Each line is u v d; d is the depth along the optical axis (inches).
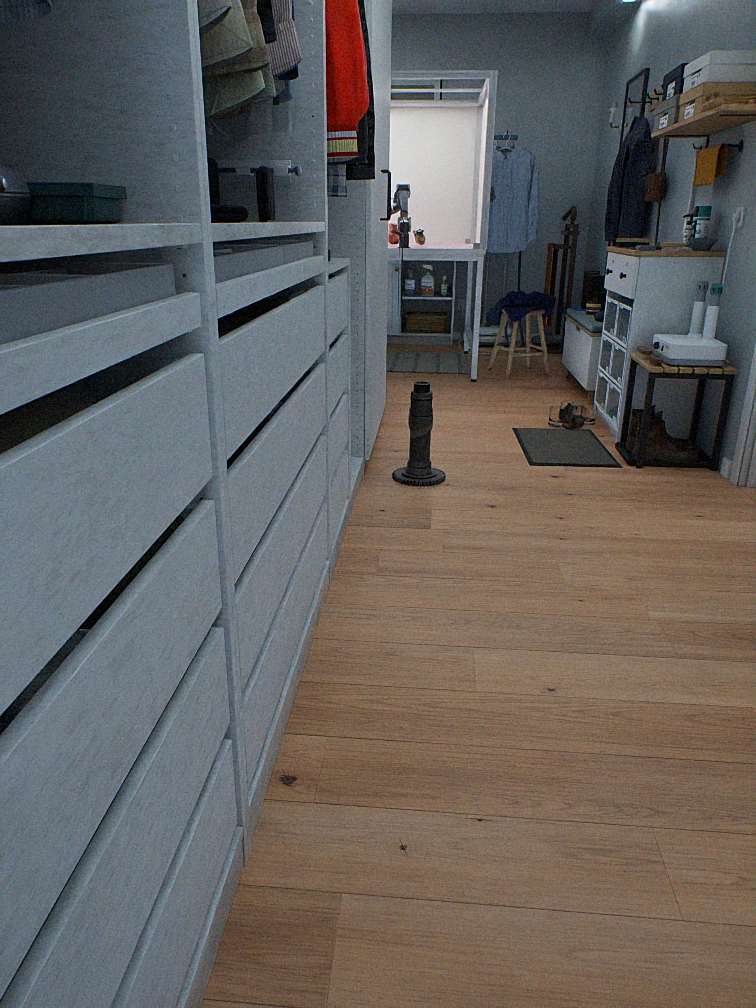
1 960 20.12
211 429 37.75
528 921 44.46
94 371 24.27
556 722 62.13
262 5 45.39
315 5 64.66
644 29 184.88
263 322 47.70
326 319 74.15
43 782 22.00
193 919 37.56
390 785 55.05
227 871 43.72
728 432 122.65
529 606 80.79
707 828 51.40
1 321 20.44
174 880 34.41
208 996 40.02
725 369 118.81
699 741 60.00
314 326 67.72
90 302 25.65
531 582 86.20
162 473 30.78
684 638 74.83
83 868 25.79
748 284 117.03
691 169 145.93
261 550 50.63
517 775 56.15
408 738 60.06
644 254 127.62
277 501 54.28
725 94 114.83
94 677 25.15
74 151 33.62
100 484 25.03
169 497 31.72
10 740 20.64
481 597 82.63
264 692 52.37
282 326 53.64
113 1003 28.99
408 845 49.79
